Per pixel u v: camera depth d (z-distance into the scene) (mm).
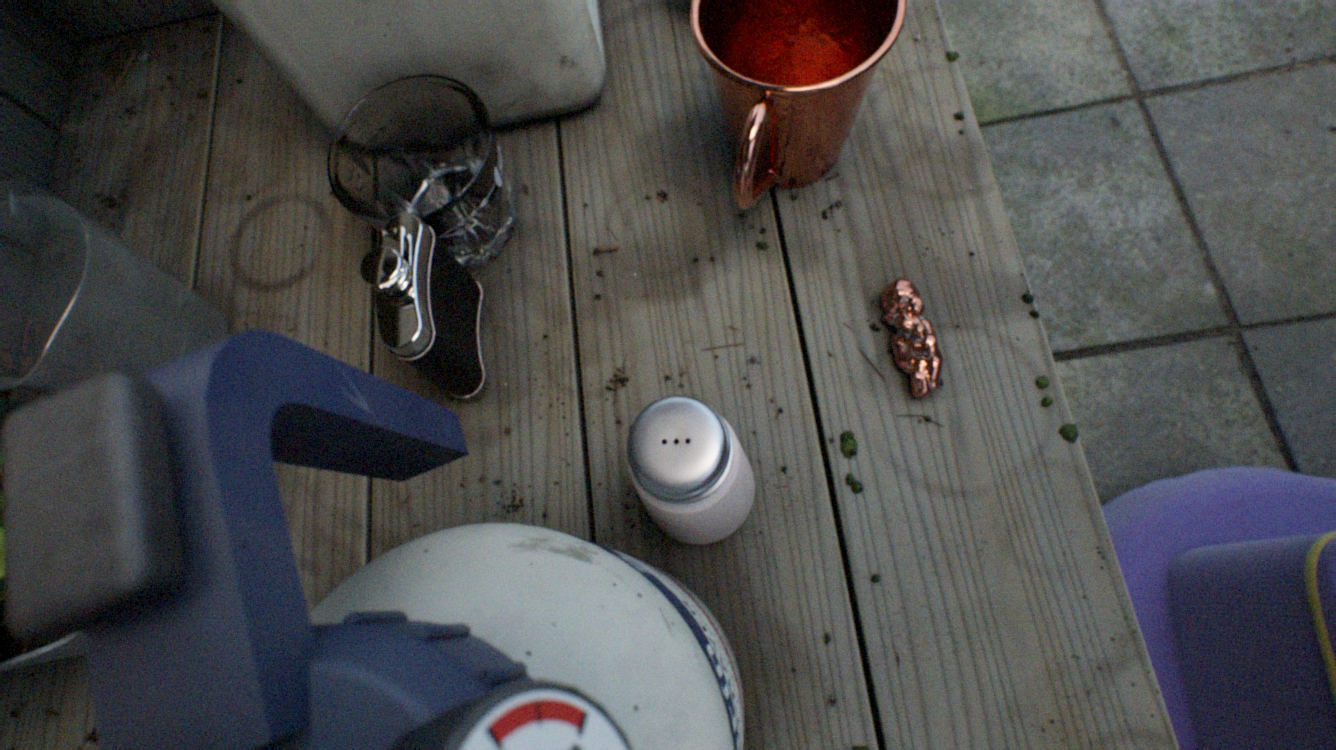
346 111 401
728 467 263
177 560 100
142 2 502
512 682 132
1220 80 1307
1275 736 722
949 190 386
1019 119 1344
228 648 105
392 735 109
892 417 353
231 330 430
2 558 276
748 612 335
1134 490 1041
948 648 317
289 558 122
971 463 340
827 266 383
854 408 357
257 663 104
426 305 323
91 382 104
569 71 394
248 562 111
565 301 401
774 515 347
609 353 386
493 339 400
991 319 360
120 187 480
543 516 362
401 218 329
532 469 373
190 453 113
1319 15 1312
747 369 372
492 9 347
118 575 93
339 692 113
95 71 519
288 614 115
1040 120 1331
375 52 364
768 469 354
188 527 110
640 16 456
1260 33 1319
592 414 377
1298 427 1102
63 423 102
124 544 95
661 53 445
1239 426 1116
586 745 102
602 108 438
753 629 332
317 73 373
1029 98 1349
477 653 134
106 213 474
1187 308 1183
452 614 160
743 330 379
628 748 106
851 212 391
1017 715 305
